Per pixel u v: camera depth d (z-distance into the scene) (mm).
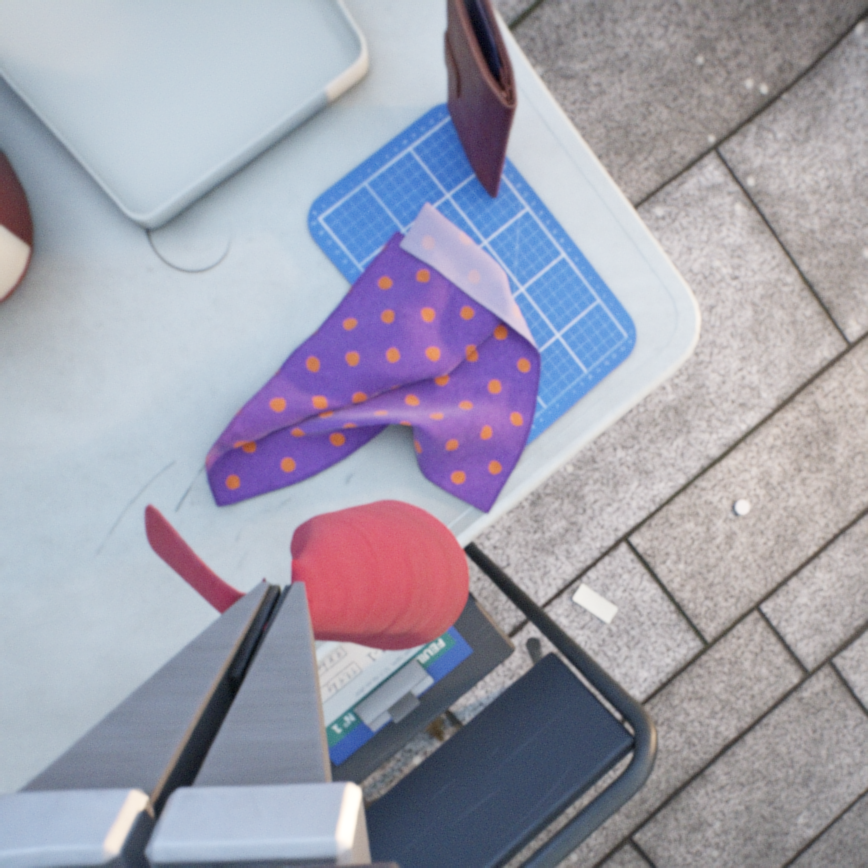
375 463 594
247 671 125
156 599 570
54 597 556
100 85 539
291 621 136
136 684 572
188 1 546
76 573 558
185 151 549
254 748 103
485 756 691
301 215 570
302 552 175
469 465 604
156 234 552
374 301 577
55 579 556
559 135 602
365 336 571
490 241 595
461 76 506
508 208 596
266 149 560
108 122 540
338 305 578
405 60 576
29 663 556
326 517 257
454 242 581
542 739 669
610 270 618
